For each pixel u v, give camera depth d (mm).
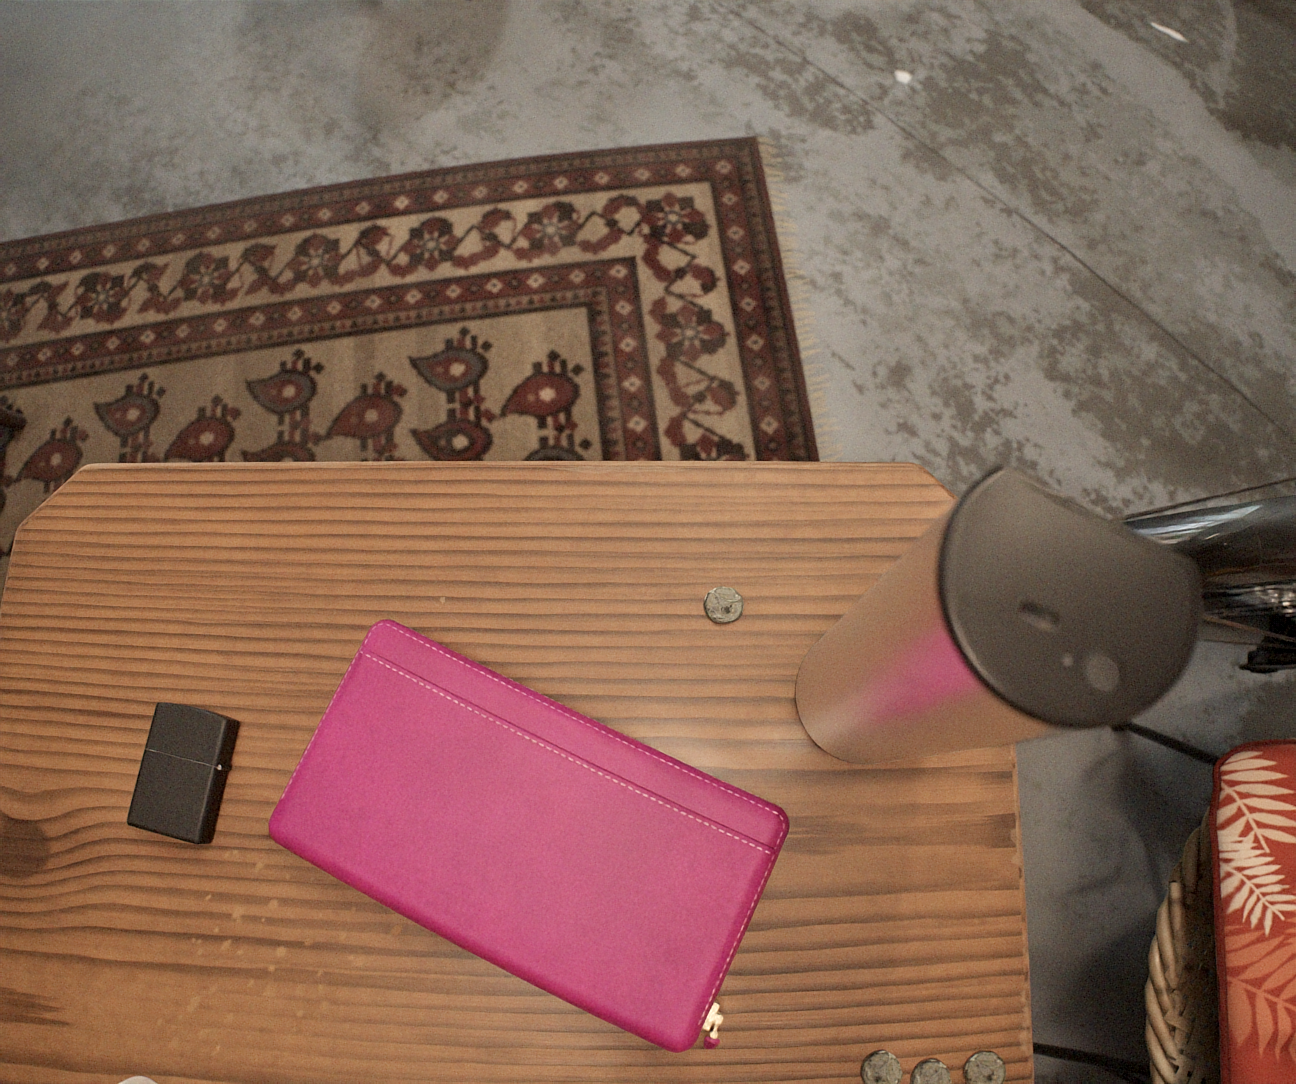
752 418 1149
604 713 372
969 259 1234
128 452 1138
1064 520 178
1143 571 175
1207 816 675
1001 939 341
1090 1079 897
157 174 1295
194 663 377
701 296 1207
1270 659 759
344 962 338
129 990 332
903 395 1165
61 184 1294
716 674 377
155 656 378
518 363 1175
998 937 341
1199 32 1394
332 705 349
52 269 1235
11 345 1194
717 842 331
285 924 343
